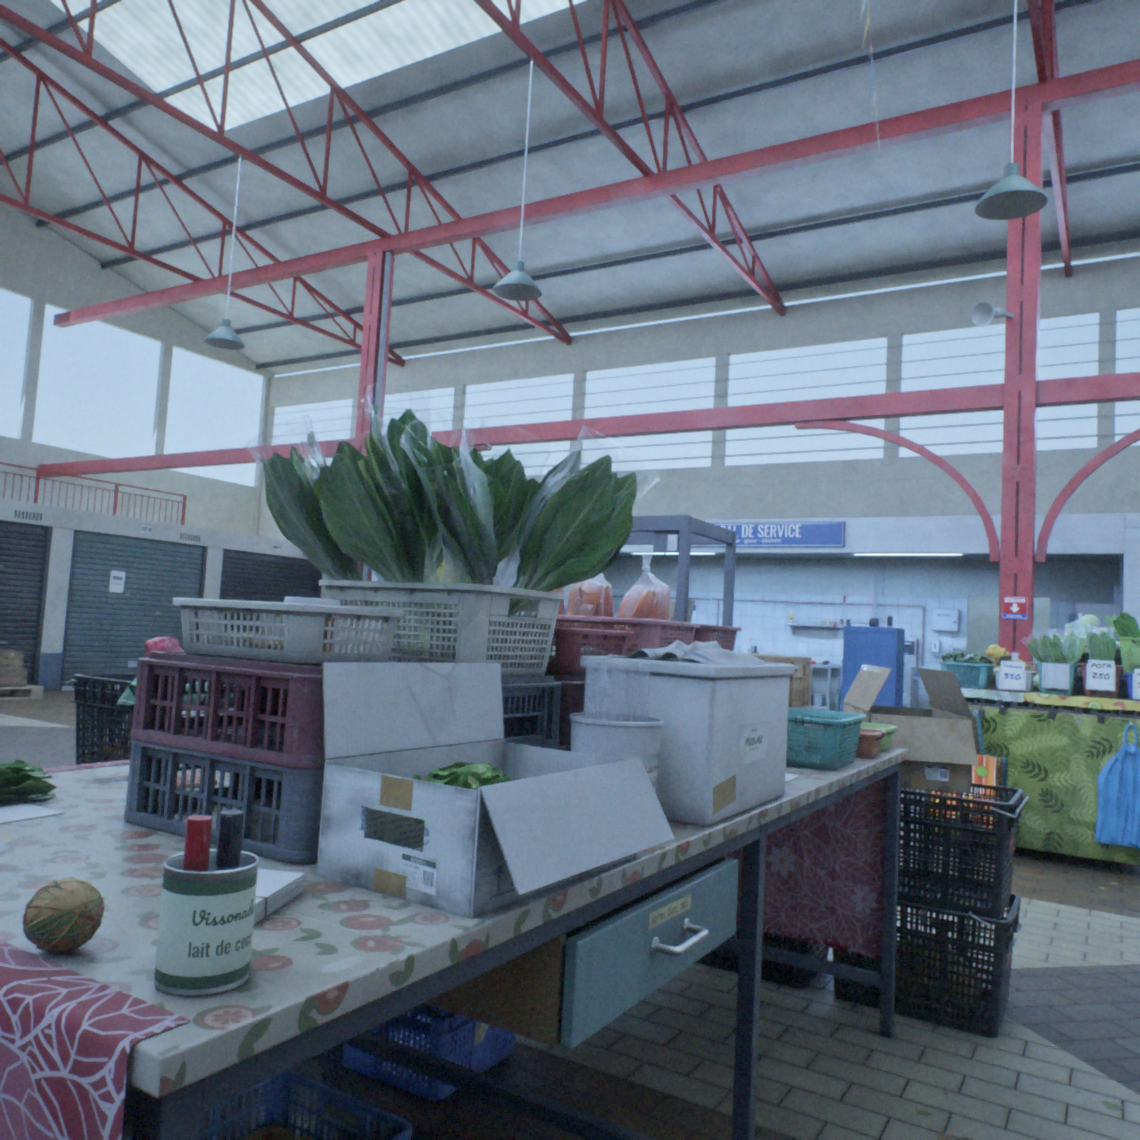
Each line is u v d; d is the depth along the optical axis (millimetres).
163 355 21752
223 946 728
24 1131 684
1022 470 9454
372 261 14635
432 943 869
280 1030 708
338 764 1096
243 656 1263
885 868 2787
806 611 15076
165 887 733
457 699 1302
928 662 14026
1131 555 9878
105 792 1482
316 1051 769
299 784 1125
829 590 14917
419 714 1231
